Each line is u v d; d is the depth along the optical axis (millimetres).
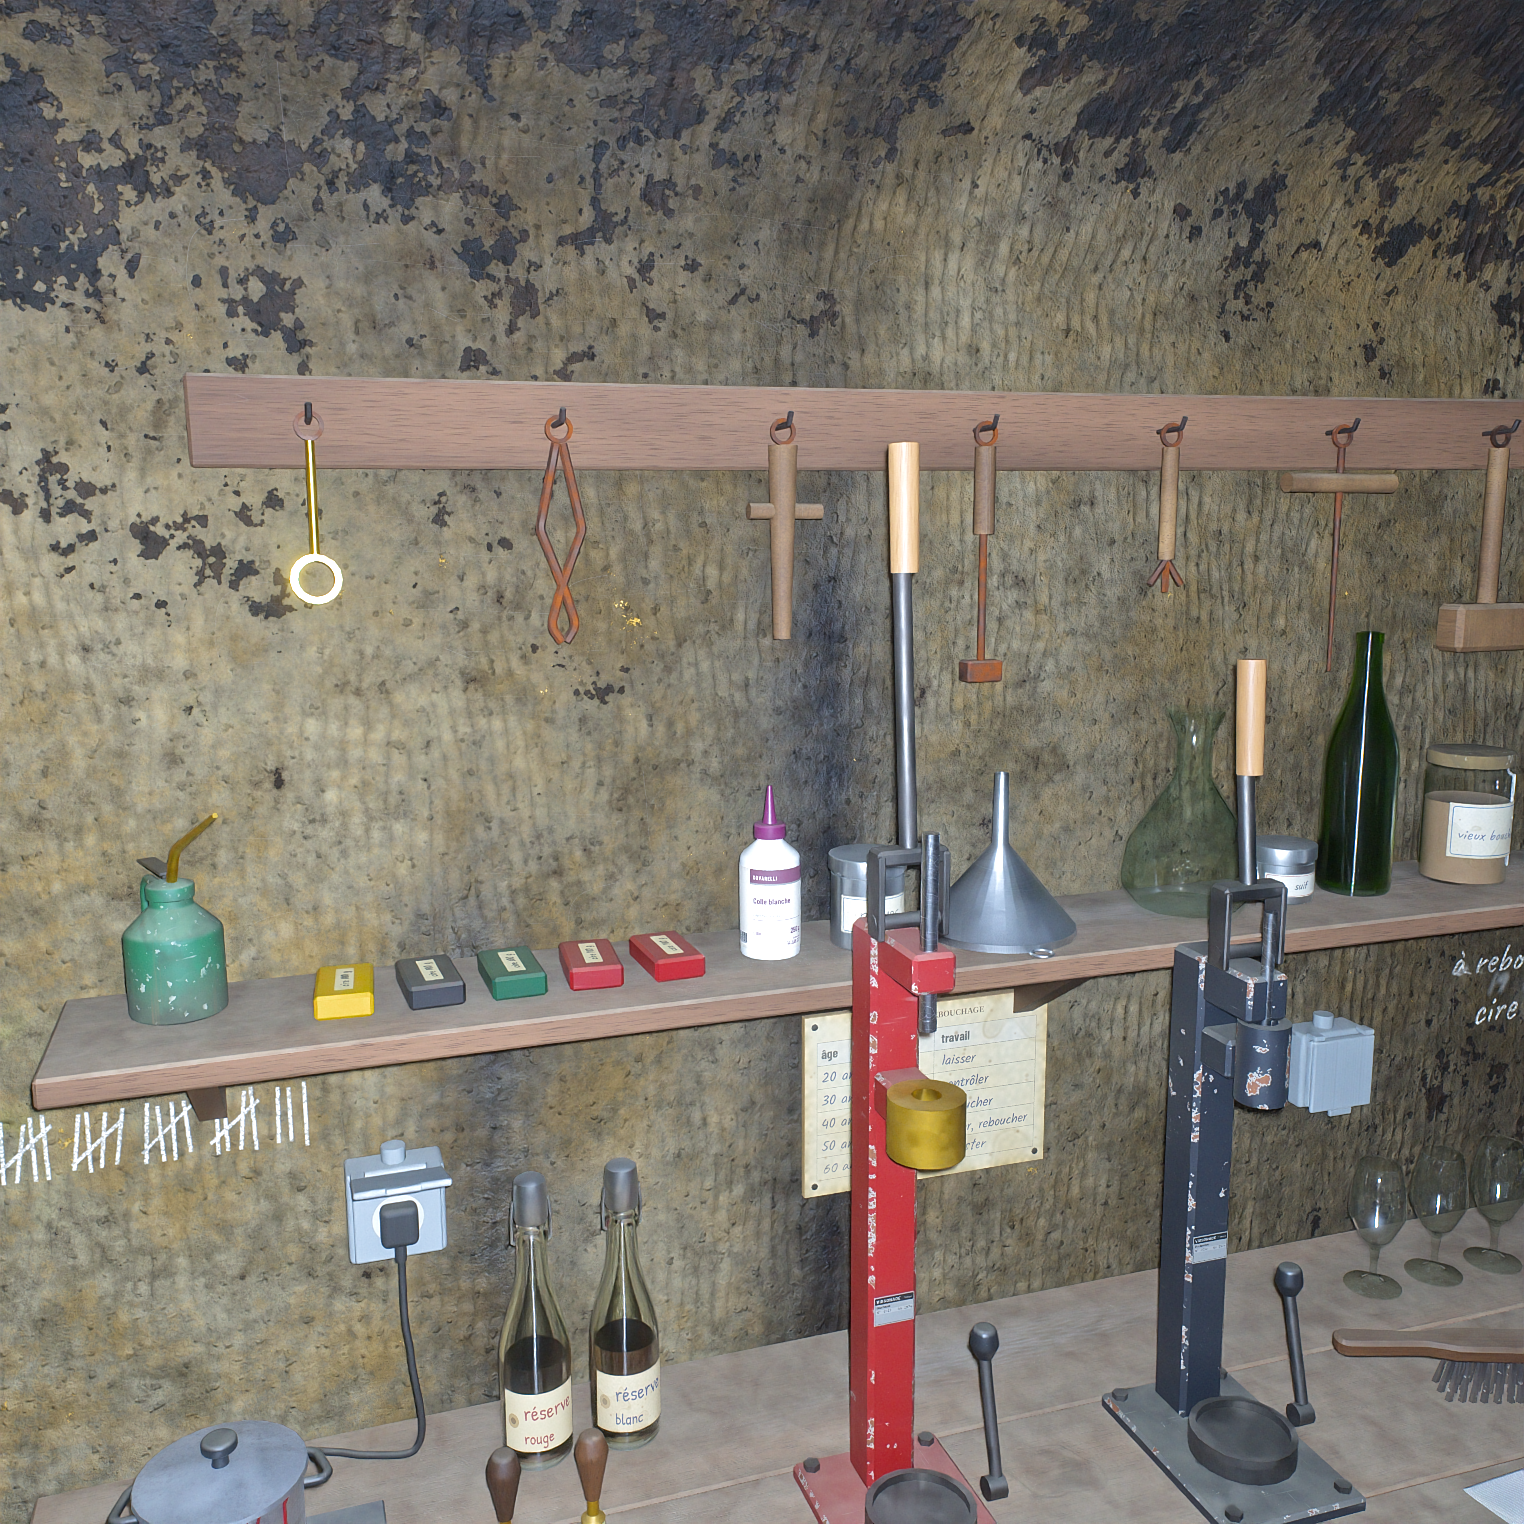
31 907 1307
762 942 1404
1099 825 1653
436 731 1394
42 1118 1338
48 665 1278
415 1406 1502
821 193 1396
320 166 1260
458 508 1366
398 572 1358
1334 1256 1796
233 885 1358
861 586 1505
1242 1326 1644
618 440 1370
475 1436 1458
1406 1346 1498
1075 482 1567
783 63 1304
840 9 1276
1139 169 1486
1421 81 1486
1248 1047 1311
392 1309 1475
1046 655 1592
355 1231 1397
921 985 1184
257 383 1261
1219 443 1582
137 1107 1364
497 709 1409
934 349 1487
